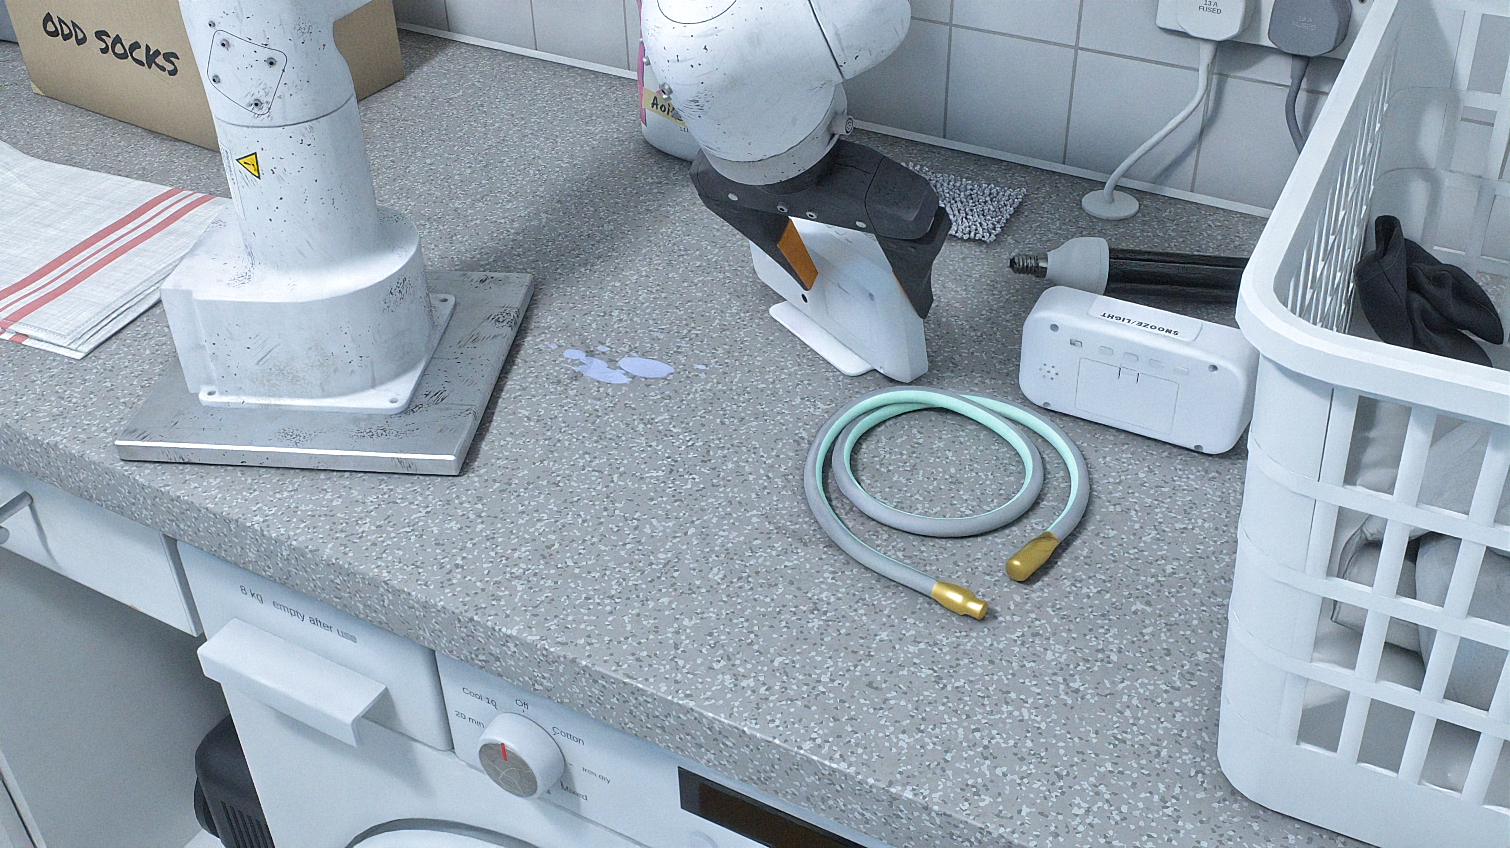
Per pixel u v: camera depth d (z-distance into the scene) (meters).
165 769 1.628
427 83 1.328
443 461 0.869
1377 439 0.881
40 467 0.936
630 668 0.750
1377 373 0.500
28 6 1.264
